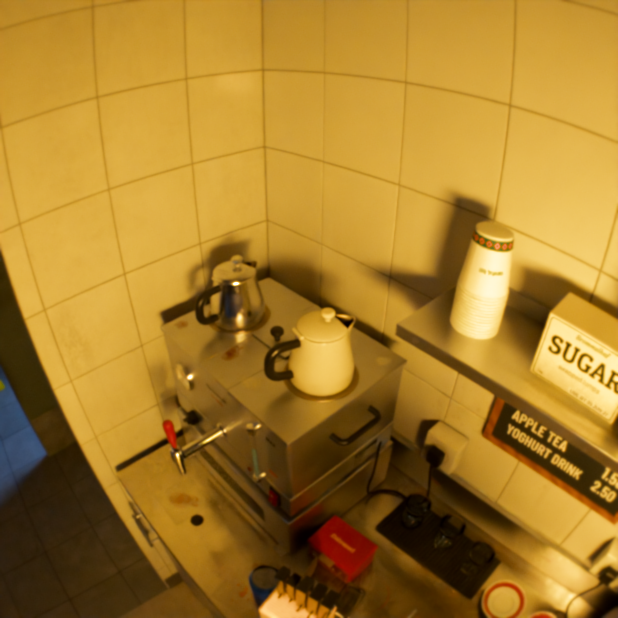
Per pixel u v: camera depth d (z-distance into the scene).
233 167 0.999
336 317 0.800
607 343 0.467
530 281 0.667
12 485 2.003
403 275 0.883
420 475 1.075
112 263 0.904
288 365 0.808
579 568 0.753
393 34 0.630
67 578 1.629
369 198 0.861
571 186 0.539
